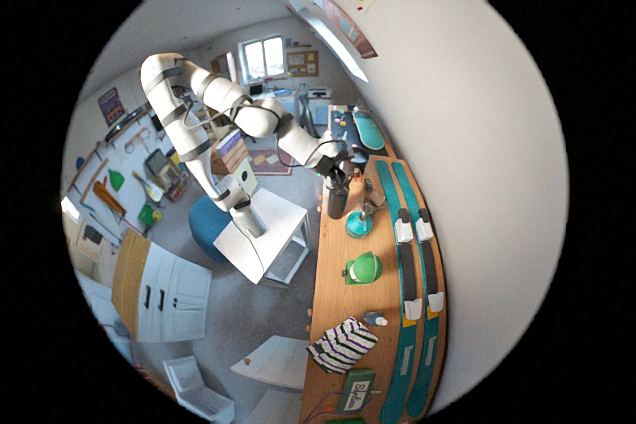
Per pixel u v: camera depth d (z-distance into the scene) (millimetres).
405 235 491
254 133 264
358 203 677
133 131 883
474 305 104
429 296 333
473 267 150
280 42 1869
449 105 126
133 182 1045
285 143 309
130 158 934
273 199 751
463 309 156
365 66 499
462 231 220
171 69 124
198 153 265
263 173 1929
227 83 203
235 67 2078
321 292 430
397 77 260
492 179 84
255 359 313
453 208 267
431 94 161
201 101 202
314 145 339
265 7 825
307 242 996
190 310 603
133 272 286
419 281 408
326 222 618
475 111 76
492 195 89
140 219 1081
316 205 1579
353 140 1116
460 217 225
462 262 221
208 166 309
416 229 534
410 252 477
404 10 54
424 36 70
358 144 1077
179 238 1243
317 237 1339
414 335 254
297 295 987
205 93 189
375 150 1026
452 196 257
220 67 2026
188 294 658
